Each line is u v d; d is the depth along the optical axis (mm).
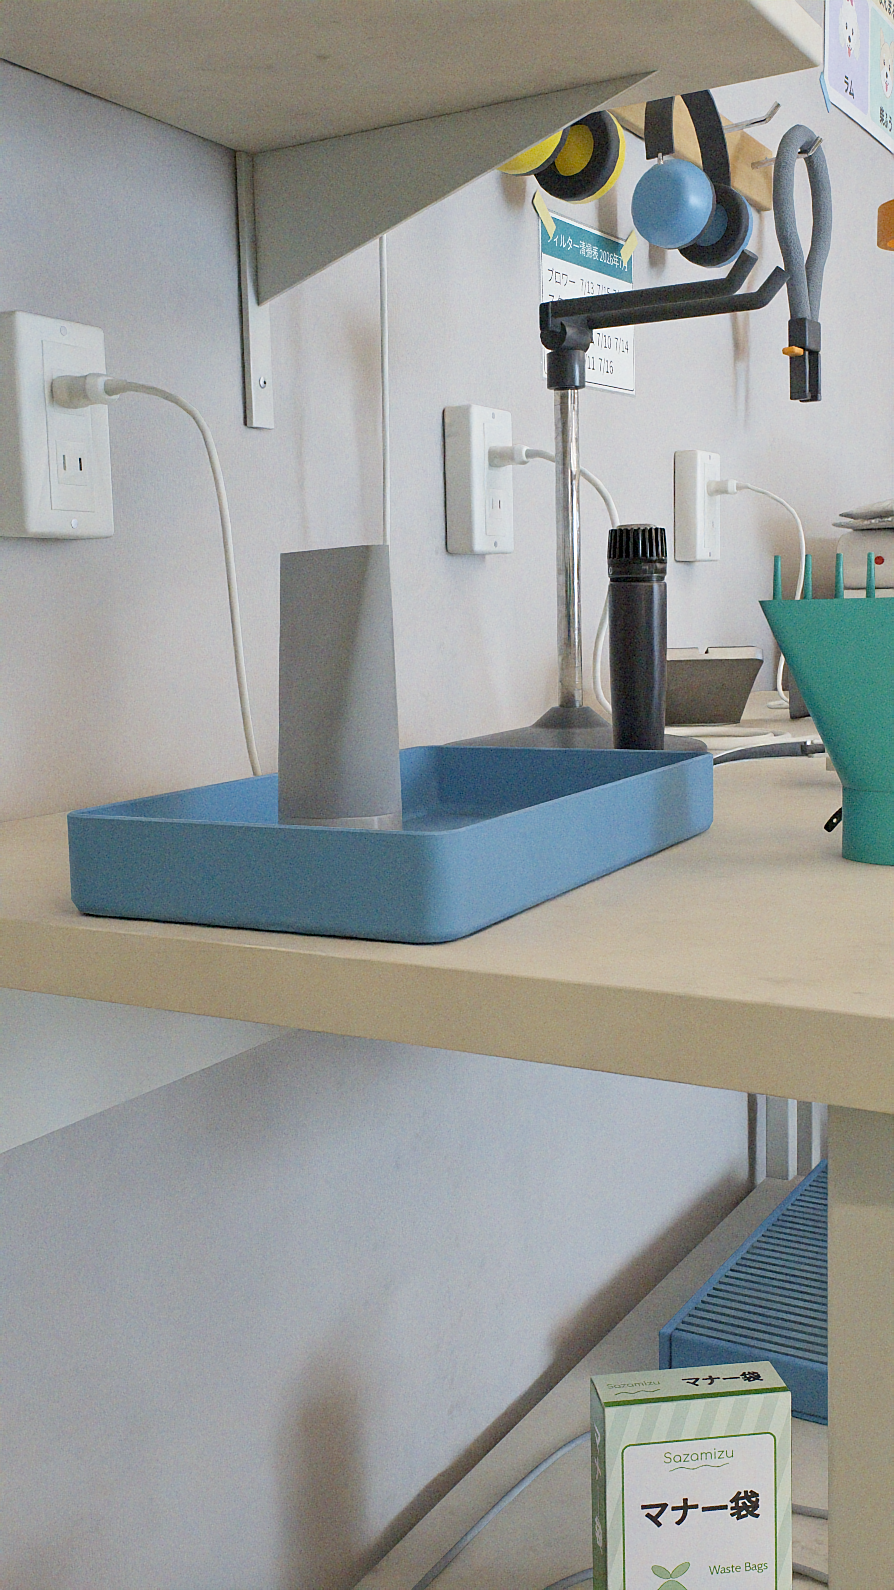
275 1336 1138
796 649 690
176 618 1012
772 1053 453
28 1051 852
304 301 1120
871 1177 457
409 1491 1313
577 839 627
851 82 2210
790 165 1751
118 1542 1001
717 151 1625
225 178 1039
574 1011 484
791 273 1798
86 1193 961
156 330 986
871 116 2298
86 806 947
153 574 991
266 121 981
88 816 594
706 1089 1885
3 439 861
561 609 1142
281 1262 1141
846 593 1968
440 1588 1191
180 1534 1054
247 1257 1105
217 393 1039
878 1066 437
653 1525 1068
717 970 492
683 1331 1487
